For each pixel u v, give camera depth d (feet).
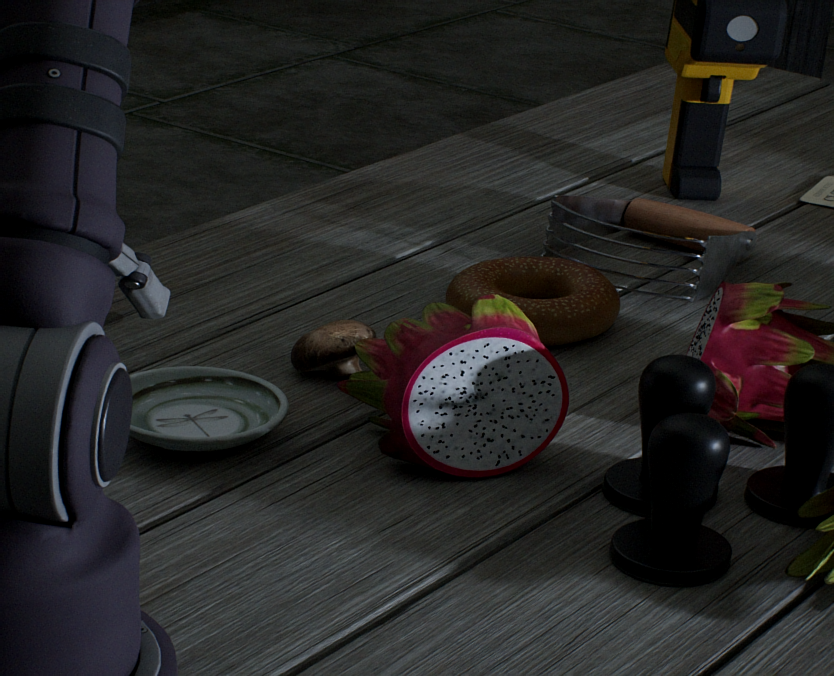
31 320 2.013
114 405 2.024
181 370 3.854
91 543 2.100
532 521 3.541
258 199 11.799
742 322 3.775
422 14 15.845
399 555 3.397
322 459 3.699
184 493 3.552
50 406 1.955
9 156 2.071
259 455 3.702
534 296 4.382
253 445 3.737
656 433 3.306
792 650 3.190
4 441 1.959
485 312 3.615
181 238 4.661
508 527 3.507
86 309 2.048
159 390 3.831
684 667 3.127
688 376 3.485
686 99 5.014
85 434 1.986
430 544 3.438
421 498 3.585
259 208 4.870
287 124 13.095
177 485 3.578
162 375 3.841
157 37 14.798
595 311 4.197
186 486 3.576
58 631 2.060
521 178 5.181
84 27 2.145
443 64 14.590
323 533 3.450
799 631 3.244
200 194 11.820
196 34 14.927
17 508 2.011
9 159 2.069
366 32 15.262
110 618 2.108
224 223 4.765
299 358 3.973
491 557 3.408
